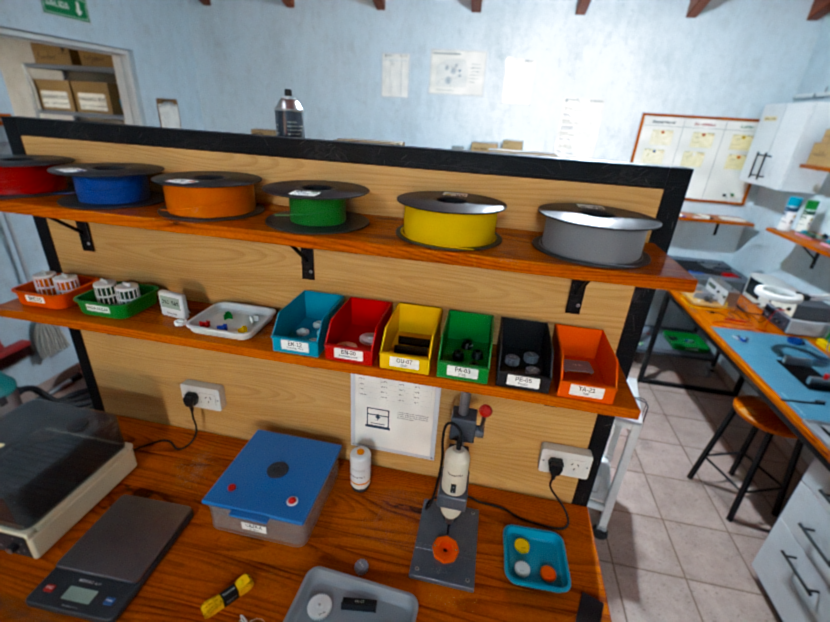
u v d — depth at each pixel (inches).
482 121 132.07
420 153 32.91
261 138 34.86
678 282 24.99
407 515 41.29
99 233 41.88
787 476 81.08
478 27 122.47
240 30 135.14
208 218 30.63
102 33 108.79
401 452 45.31
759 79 114.85
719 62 115.05
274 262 39.37
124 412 51.76
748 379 75.89
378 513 41.31
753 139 116.25
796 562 62.94
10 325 96.41
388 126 138.04
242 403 47.34
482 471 44.55
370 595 34.17
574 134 128.49
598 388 30.56
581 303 34.95
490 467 44.12
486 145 127.23
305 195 28.29
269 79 139.38
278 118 37.16
